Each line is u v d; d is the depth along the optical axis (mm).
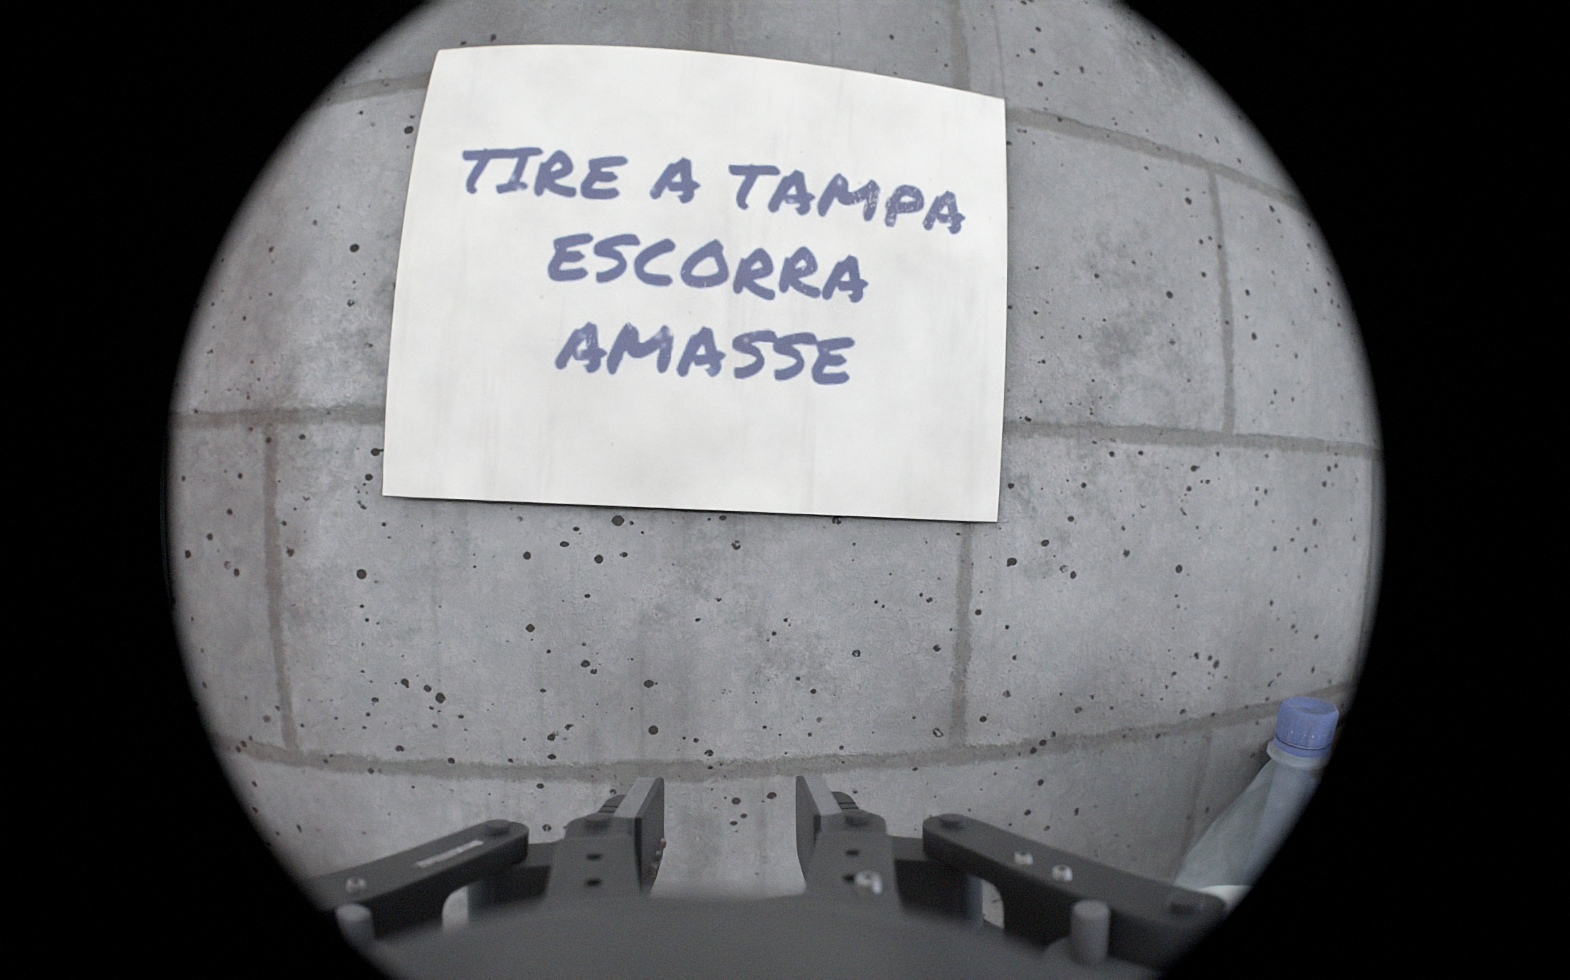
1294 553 342
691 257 278
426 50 261
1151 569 326
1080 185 311
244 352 257
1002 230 297
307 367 263
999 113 295
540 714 285
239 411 258
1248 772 345
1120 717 327
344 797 273
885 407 293
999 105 295
